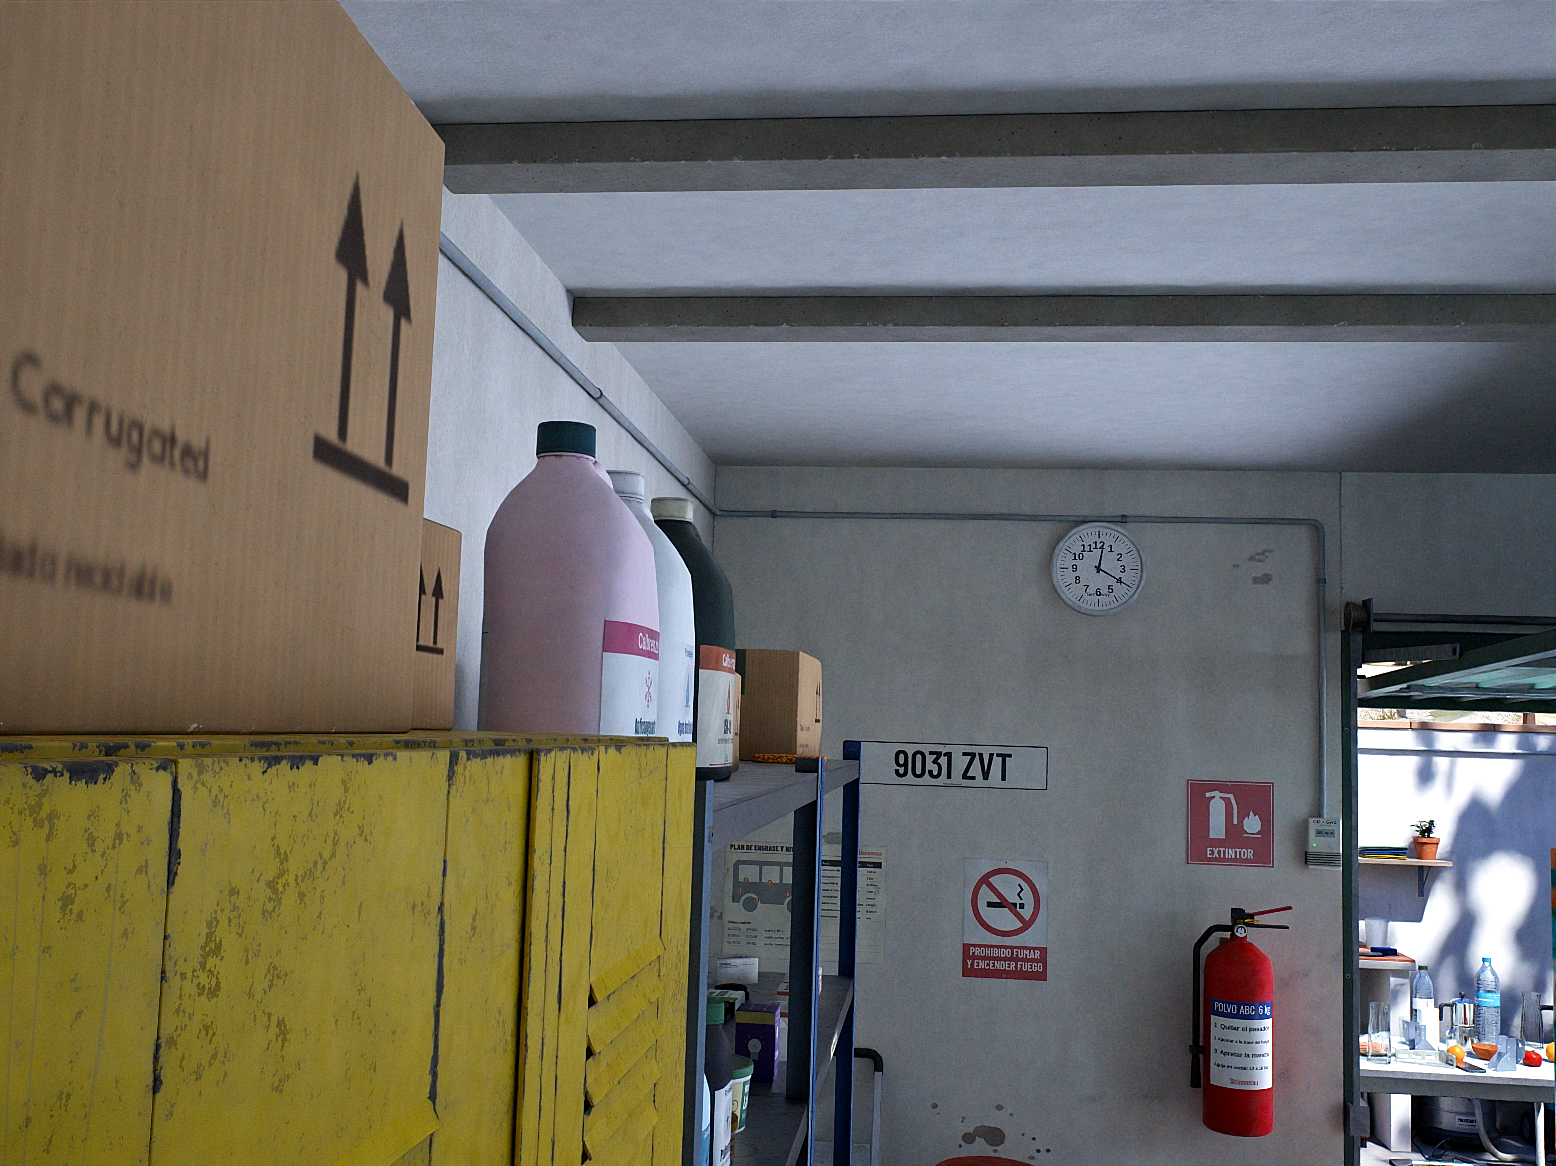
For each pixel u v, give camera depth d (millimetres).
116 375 406
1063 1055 3718
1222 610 3778
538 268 2231
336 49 566
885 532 3899
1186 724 3761
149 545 428
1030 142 1660
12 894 265
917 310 2369
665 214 2033
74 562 386
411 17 1484
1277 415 3153
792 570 3918
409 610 670
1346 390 2913
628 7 1449
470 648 1946
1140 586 3772
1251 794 3723
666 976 906
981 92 1616
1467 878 7409
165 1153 320
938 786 3816
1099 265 2193
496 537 1140
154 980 313
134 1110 306
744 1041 2077
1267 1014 3515
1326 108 1626
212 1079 340
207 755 352
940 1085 3746
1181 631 3785
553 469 1153
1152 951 3717
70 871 282
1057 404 3115
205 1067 336
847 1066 2976
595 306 2433
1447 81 1554
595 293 2417
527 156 1728
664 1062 905
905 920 3796
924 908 3793
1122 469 3839
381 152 618
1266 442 3438
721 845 1134
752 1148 1742
